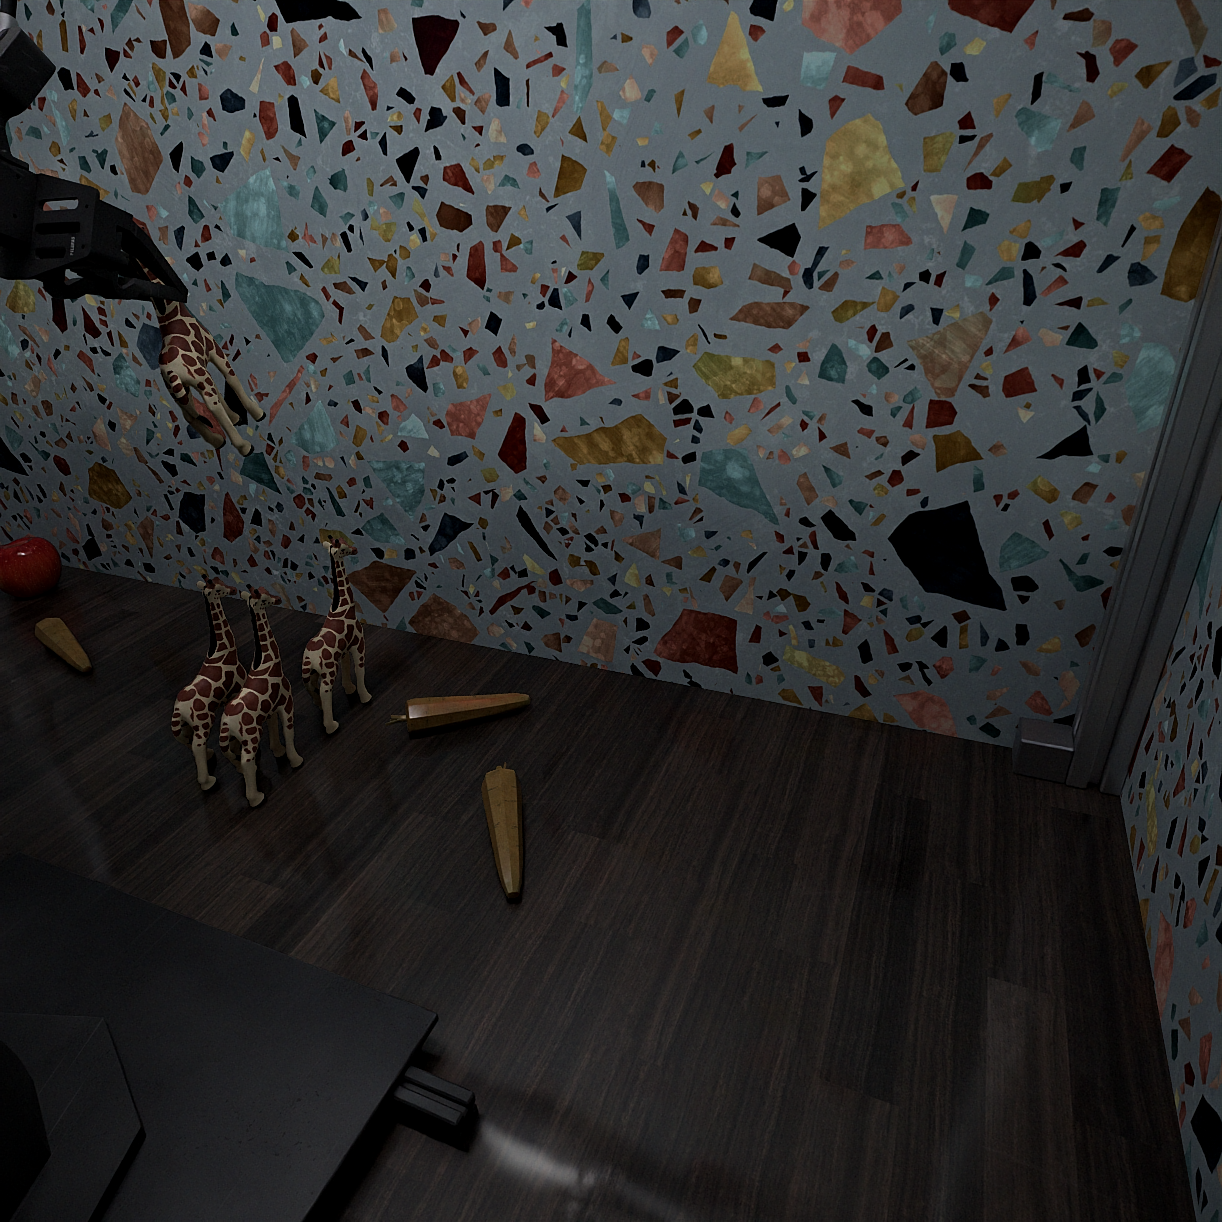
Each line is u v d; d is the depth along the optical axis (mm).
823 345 627
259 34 686
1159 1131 438
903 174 555
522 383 743
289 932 579
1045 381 580
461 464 811
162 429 954
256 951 534
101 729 806
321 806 693
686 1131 449
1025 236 545
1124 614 594
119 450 1001
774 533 715
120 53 746
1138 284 533
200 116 744
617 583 804
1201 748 500
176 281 612
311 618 990
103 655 933
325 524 923
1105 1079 464
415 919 584
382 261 740
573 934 567
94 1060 462
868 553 690
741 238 614
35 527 1146
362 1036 478
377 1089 450
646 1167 434
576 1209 418
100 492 1053
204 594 698
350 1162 442
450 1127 441
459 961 551
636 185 626
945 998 512
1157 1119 443
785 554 720
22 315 957
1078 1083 462
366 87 672
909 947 546
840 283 602
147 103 759
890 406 628
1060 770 673
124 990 512
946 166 544
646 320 671
